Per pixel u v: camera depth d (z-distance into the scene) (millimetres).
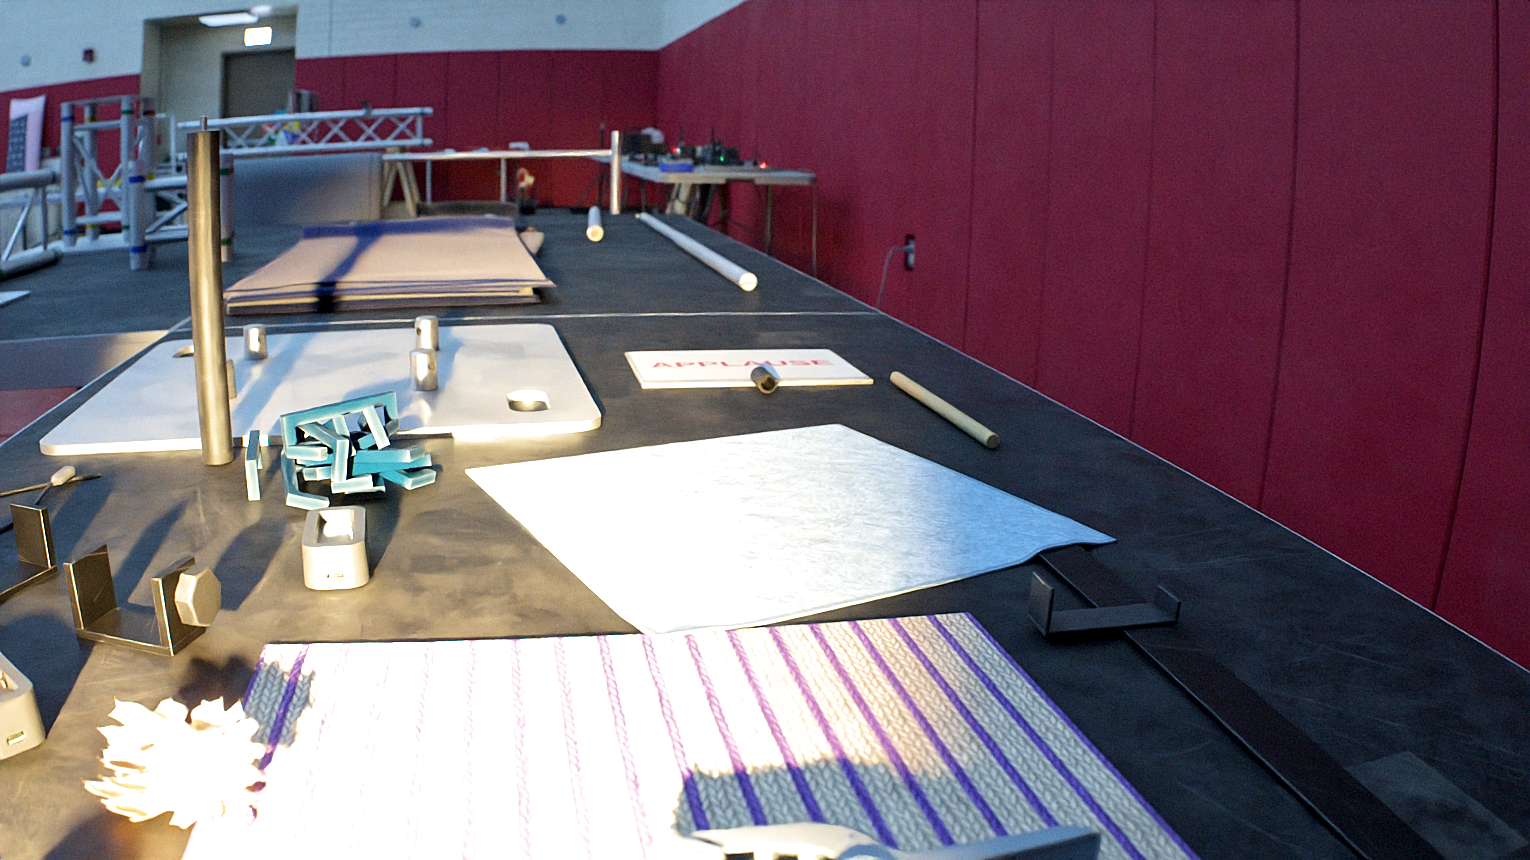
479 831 467
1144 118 2797
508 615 702
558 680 613
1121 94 2901
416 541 822
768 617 709
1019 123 3557
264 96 12631
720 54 8625
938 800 504
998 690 612
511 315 1845
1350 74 1965
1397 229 1887
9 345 1652
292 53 12563
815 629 690
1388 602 730
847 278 5546
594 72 12256
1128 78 2855
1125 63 2861
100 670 581
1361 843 440
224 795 447
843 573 784
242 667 606
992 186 3806
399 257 2350
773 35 6867
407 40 11773
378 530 841
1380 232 1938
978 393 1360
